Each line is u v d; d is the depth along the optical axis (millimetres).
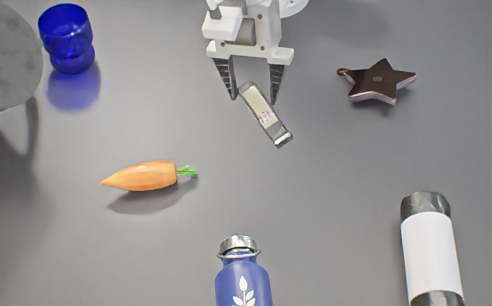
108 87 1352
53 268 1139
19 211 1201
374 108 1306
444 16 1435
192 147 1267
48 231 1178
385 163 1237
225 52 996
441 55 1376
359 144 1262
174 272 1130
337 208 1189
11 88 1130
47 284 1123
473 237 1151
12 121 1312
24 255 1154
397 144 1259
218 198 1206
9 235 1175
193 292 1110
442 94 1321
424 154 1246
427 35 1407
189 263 1138
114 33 1433
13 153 1270
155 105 1324
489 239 1148
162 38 1421
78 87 1354
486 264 1123
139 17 1457
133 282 1122
